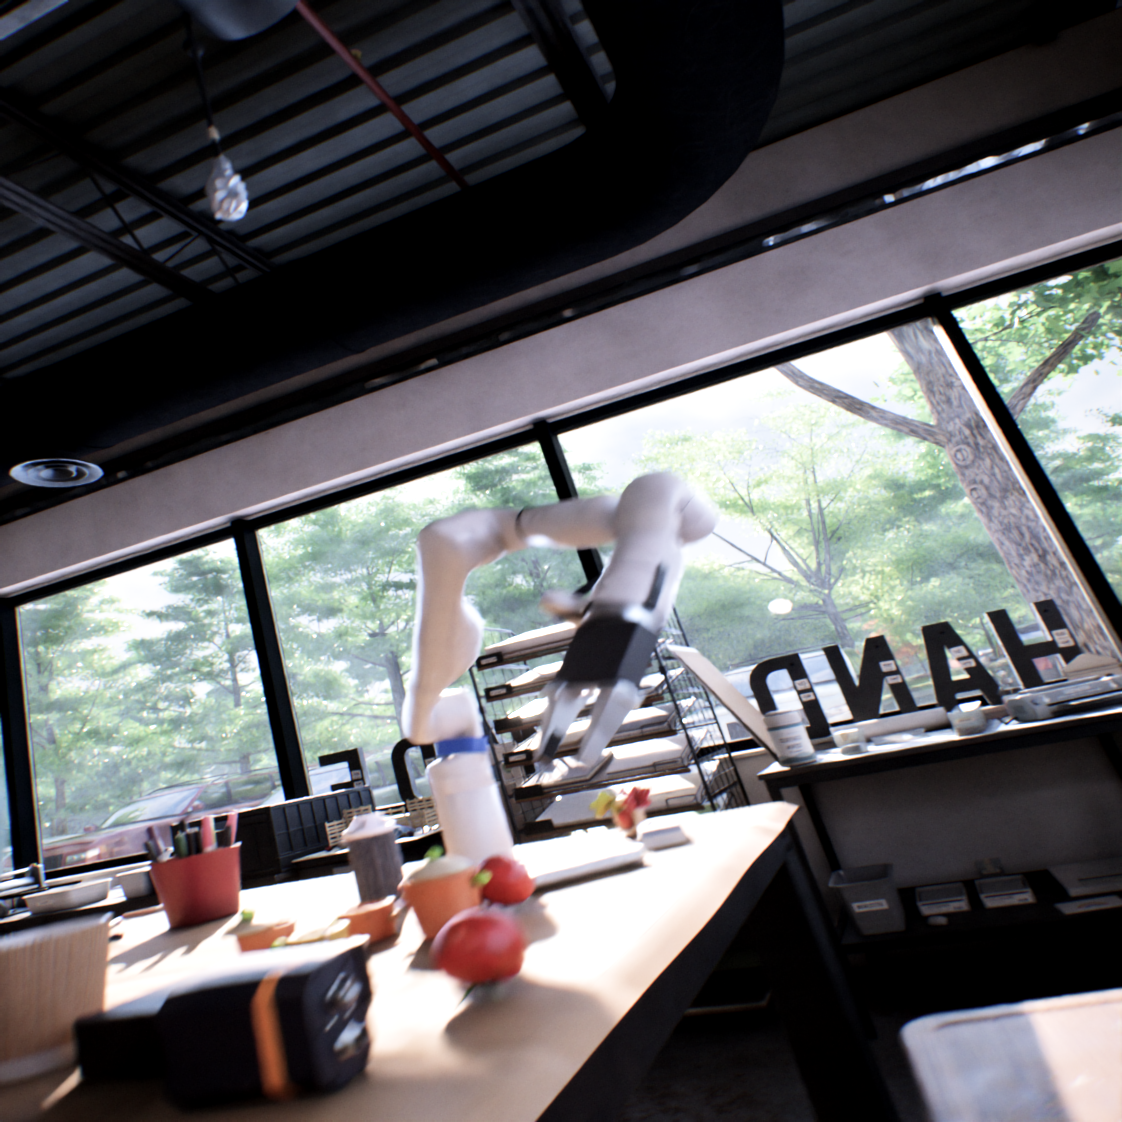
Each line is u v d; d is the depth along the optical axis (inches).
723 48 77.20
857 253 126.39
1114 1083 27.06
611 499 34.68
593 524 34.39
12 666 174.83
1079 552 109.17
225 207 59.18
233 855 50.74
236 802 517.21
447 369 148.06
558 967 23.33
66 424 125.05
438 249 104.44
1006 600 856.05
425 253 104.92
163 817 475.78
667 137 89.37
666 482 31.66
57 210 101.19
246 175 123.68
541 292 148.98
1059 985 87.65
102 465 174.84
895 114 132.99
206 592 1368.29
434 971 25.75
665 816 107.06
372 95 114.82
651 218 100.97
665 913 27.41
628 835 49.57
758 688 118.57
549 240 102.81
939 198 123.85
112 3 93.82
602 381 136.74
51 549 172.92
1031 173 119.95
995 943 101.22
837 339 128.91
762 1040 88.84
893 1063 77.51
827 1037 44.12
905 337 256.10
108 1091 20.29
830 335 129.44
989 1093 28.00
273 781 553.87
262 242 138.74
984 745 85.95
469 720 49.59
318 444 154.48
